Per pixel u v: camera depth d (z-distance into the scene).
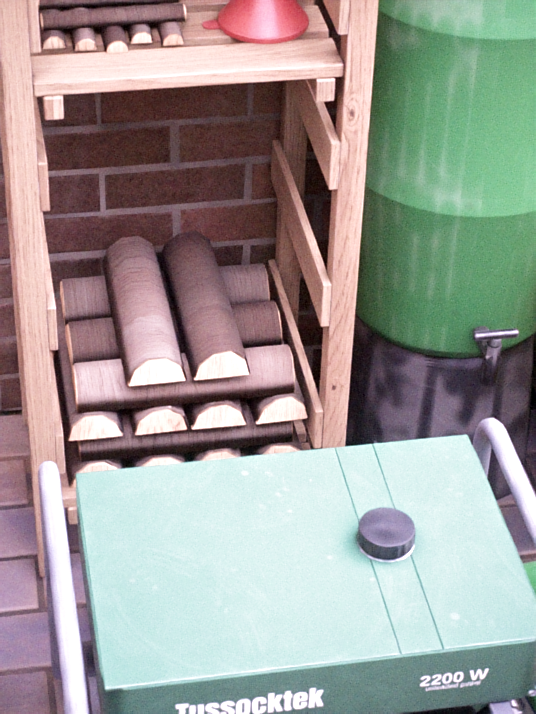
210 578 1.944
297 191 2.458
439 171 2.242
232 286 2.562
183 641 1.867
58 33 2.096
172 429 2.418
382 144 2.270
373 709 1.907
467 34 2.111
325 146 2.180
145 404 2.391
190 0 2.205
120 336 2.421
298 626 1.889
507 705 1.939
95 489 2.056
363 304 2.476
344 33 2.048
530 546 2.594
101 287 2.534
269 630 1.883
